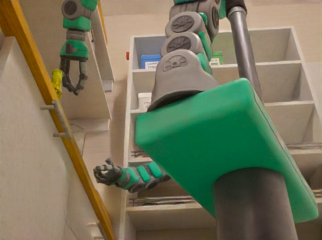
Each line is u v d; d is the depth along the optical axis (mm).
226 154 868
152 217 1746
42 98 871
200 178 945
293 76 2162
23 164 750
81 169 1110
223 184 921
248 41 1222
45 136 878
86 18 1268
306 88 2030
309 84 1991
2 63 699
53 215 903
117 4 2897
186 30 976
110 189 2098
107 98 2482
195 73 863
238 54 1199
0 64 697
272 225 827
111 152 2238
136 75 2138
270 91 2252
